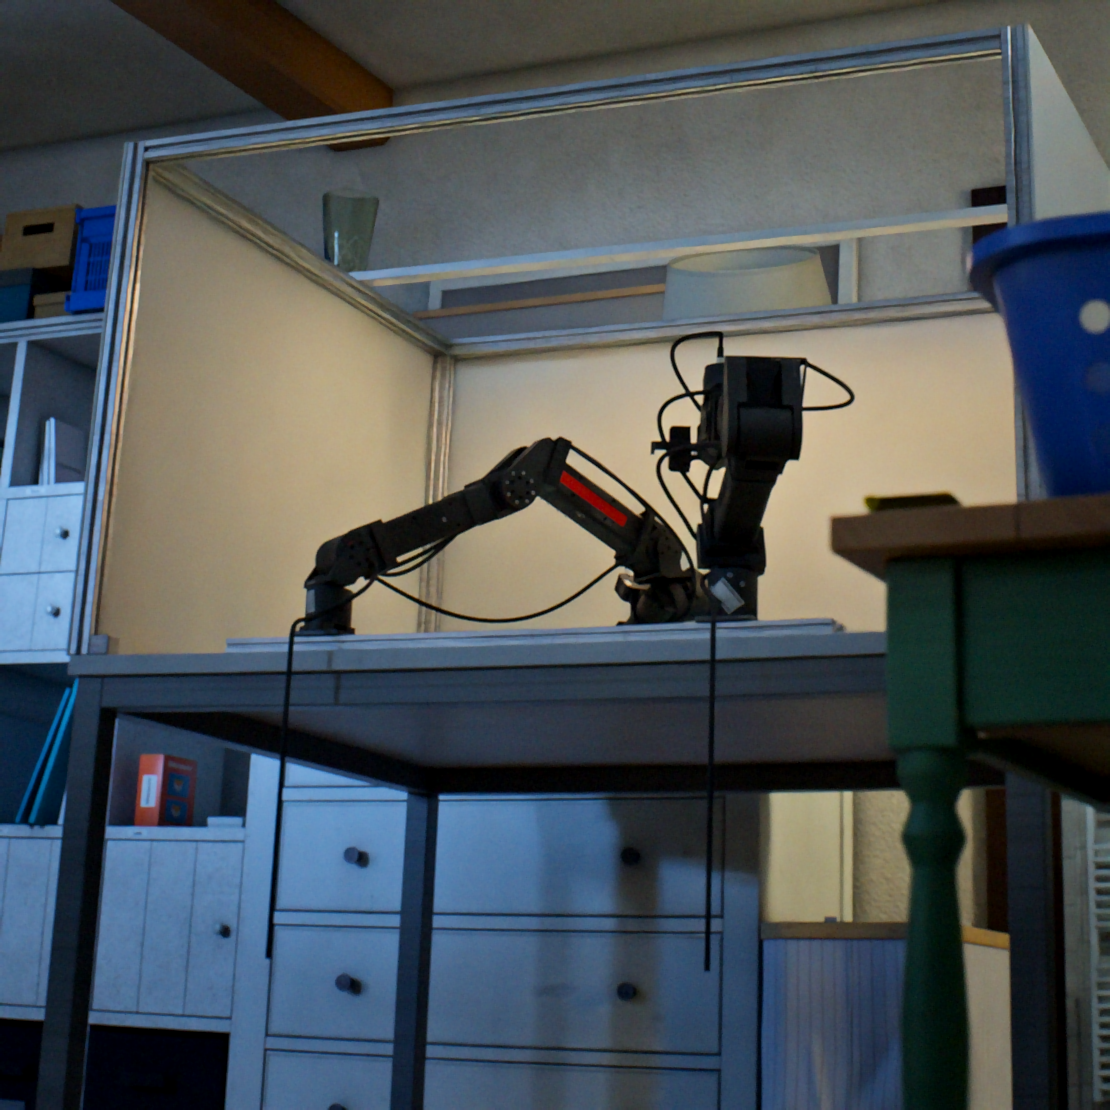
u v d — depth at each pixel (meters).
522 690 2.742
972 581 1.529
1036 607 1.504
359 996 4.004
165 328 3.314
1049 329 1.580
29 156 5.782
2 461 5.306
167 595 3.228
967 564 1.535
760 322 3.906
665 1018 3.760
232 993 4.179
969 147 4.688
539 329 4.890
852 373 3.839
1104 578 1.492
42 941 4.395
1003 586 1.519
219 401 3.427
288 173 5.406
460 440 4.071
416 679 2.799
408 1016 3.641
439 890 4.019
